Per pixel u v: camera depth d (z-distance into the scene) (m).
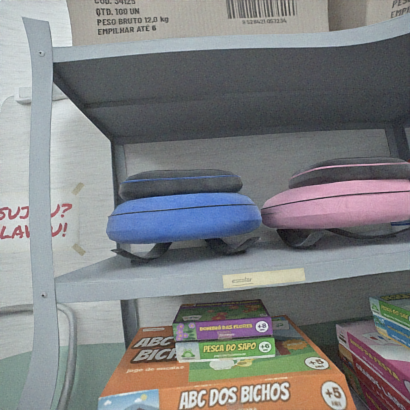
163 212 0.390
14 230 0.752
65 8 0.860
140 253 0.690
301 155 0.811
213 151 0.805
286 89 0.576
